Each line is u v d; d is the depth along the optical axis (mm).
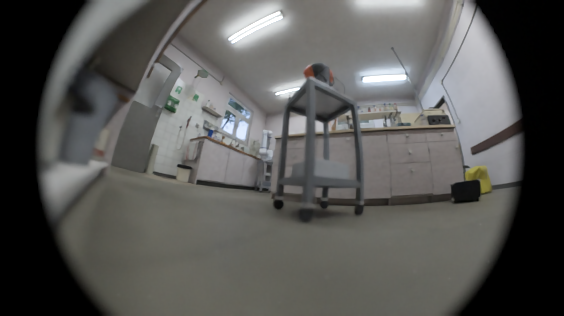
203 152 2135
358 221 540
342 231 408
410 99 2883
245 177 3083
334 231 414
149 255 118
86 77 107
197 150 2136
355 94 3501
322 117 1192
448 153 770
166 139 1999
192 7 286
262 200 1304
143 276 74
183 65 2182
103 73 345
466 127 1012
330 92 810
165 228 233
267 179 4223
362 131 1305
